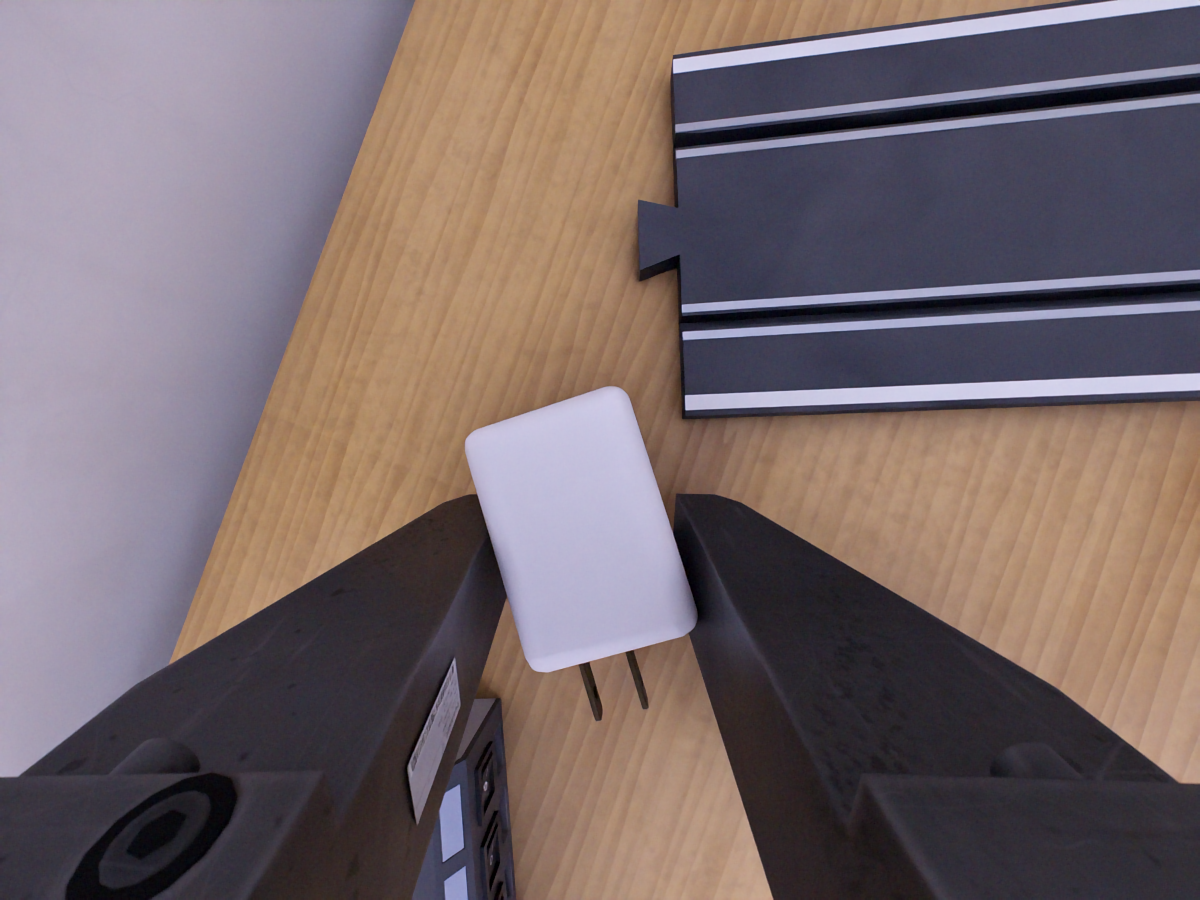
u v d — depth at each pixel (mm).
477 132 138
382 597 63
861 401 112
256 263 144
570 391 130
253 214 138
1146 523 110
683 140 124
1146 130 107
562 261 132
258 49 123
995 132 112
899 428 118
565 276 132
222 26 114
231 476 163
